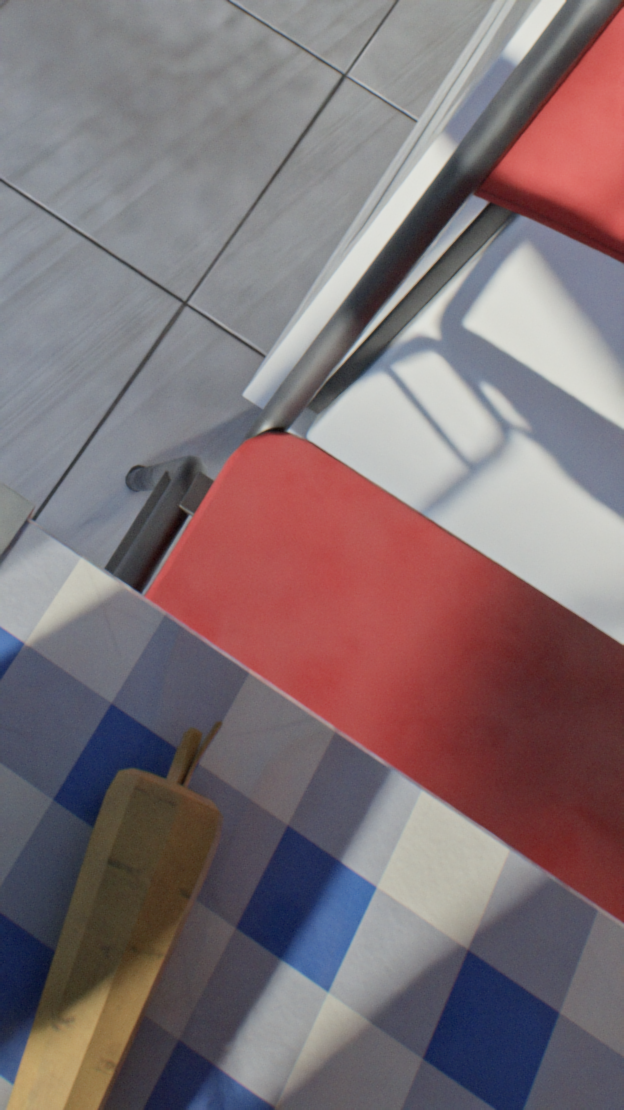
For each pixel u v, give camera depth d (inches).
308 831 14.14
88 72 52.85
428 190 23.01
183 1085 12.84
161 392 47.31
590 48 20.06
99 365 47.29
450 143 27.72
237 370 48.32
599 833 26.02
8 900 13.25
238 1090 12.92
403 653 26.83
